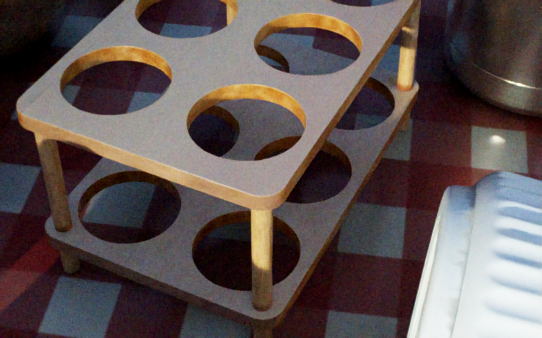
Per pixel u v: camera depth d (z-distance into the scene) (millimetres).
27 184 420
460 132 449
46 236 397
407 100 427
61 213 359
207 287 347
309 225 370
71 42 499
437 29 511
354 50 496
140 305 371
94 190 388
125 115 322
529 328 231
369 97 468
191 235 365
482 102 466
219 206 377
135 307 370
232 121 420
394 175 427
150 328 363
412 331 325
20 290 375
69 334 360
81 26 510
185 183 305
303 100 329
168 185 390
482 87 456
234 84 335
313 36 505
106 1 528
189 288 346
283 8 370
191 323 365
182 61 344
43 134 323
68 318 366
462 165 432
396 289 379
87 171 427
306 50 454
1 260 387
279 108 422
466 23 446
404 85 430
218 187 299
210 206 377
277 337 361
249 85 335
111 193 417
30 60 487
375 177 426
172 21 514
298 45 457
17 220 404
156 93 468
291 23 370
